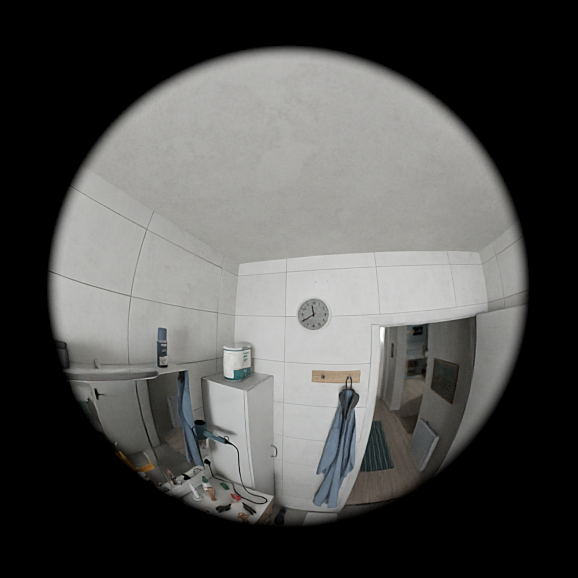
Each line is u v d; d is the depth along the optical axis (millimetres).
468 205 398
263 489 616
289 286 1159
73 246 224
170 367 565
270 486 715
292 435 906
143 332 537
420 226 665
